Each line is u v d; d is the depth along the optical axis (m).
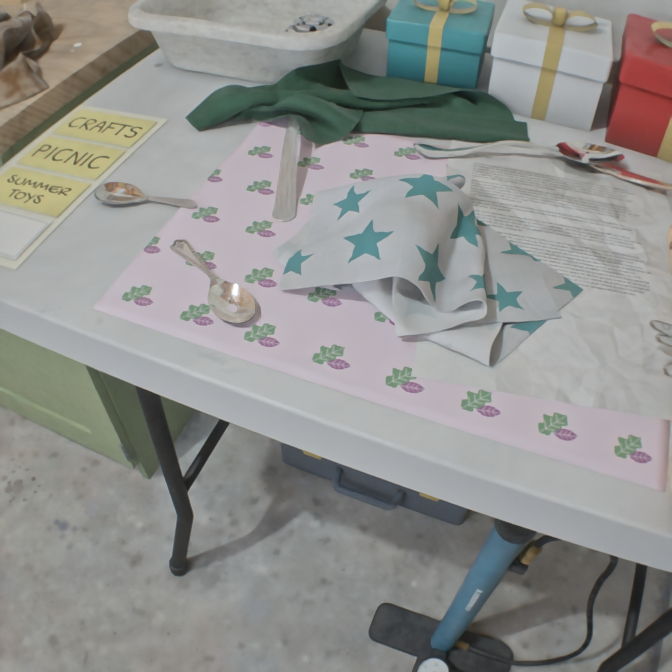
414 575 1.048
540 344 0.424
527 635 0.975
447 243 0.456
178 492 0.832
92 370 0.884
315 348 0.417
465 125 0.608
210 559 1.056
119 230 0.494
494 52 0.589
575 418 0.384
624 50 0.559
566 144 0.578
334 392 0.395
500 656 0.939
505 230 0.504
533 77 0.597
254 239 0.488
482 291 0.422
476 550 1.079
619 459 0.364
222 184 0.536
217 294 0.443
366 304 0.445
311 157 0.566
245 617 0.990
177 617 0.984
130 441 1.049
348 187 0.483
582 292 0.459
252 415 0.408
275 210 0.510
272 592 1.021
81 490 1.131
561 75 0.585
